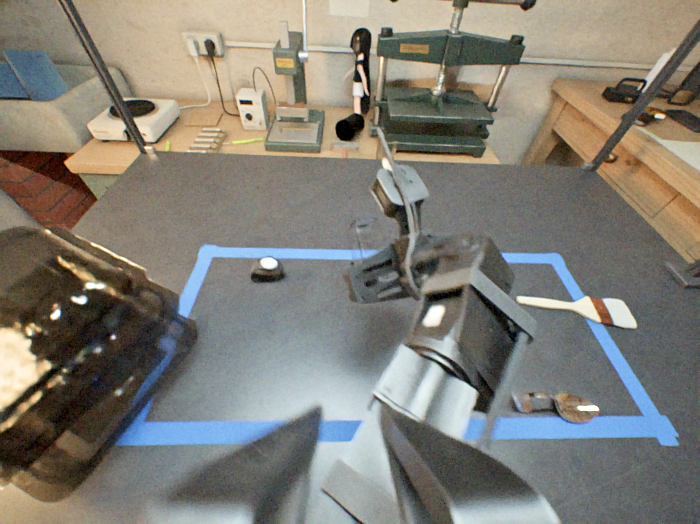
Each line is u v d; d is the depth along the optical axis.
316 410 0.117
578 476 0.364
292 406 0.401
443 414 0.143
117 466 0.349
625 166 0.955
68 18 0.578
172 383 0.414
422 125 1.121
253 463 0.072
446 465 0.070
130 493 0.333
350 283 0.307
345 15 1.079
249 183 0.735
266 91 1.278
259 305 0.504
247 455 0.075
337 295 0.525
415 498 0.091
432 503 0.066
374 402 0.154
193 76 1.232
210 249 0.583
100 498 0.329
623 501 0.350
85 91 1.041
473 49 0.907
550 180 0.810
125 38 1.131
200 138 1.034
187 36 1.090
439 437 0.087
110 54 1.171
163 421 0.382
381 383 0.151
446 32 0.892
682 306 0.545
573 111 1.181
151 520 0.054
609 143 0.794
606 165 1.024
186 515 0.055
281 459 0.075
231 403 0.400
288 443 0.085
